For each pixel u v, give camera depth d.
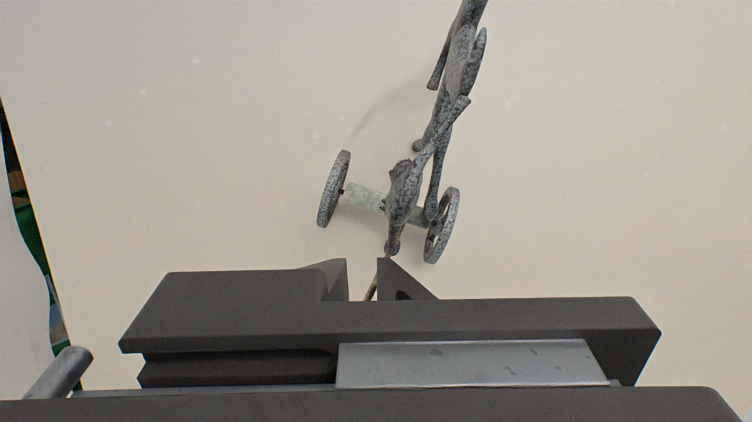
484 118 0.244
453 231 0.239
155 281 0.230
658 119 0.248
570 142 0.245
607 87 0.248
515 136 0.244
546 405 0.051
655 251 0.243
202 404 0.052
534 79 0.247
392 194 0.114
